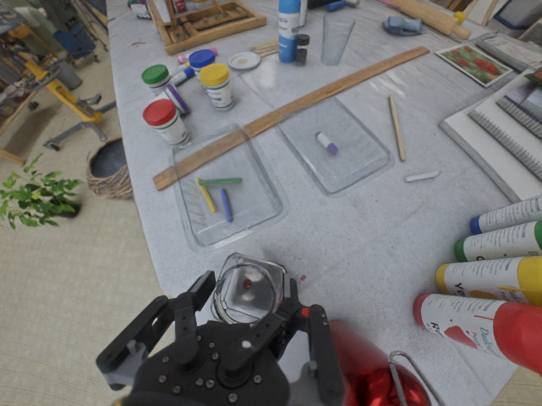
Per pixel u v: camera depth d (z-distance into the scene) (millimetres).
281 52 401
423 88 369
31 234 1059
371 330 203
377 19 524
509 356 97
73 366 749
